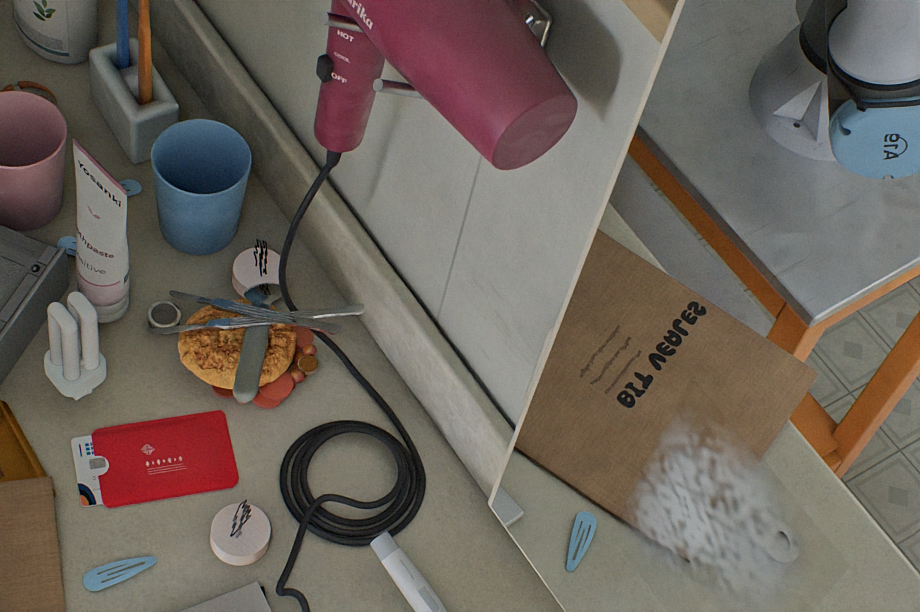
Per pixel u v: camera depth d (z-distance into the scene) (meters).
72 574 1.116
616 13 0.850
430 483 1.196
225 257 1.274
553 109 0.841
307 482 1.181
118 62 1.294
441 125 1.059
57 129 1.231
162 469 1.166
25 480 1.137
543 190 0.984
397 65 0.871
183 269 1.262
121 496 1.150
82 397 1.189
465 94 0.838
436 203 1.110
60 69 1.348
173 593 1.120
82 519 1.139
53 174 1.214
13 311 1.164
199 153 1.261
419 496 1.183
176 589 1.122
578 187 0.950
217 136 1.245
